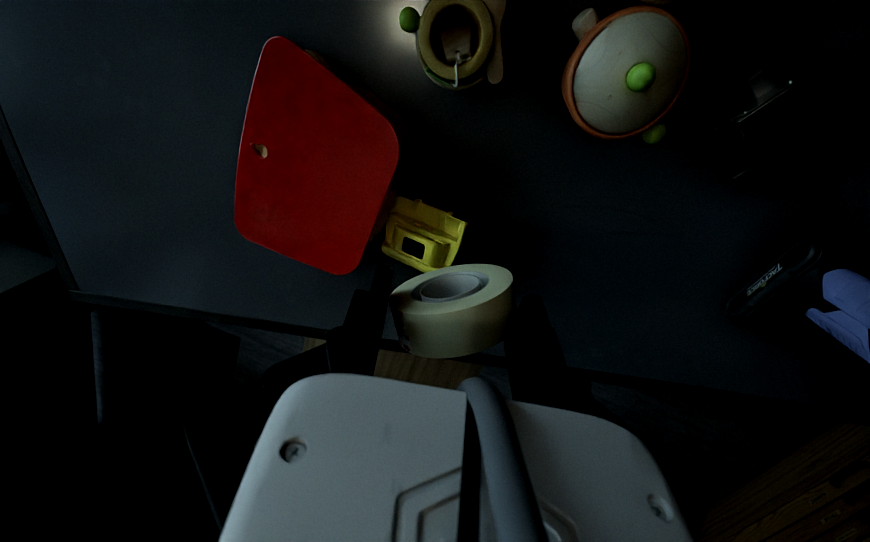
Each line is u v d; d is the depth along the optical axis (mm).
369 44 304
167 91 340
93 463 2120
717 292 372
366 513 70
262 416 107
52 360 1544
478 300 144
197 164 370
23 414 1526
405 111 326
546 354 136
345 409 87
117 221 412
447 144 335
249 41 313
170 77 334
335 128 303
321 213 338
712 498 1781
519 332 162
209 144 359
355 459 78
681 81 236
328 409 86
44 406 1608
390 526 69
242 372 1738
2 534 1649
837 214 326
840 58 276
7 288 1243
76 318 1545
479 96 314
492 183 347
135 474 2203
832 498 1386
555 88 304
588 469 87
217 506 85
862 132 296
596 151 323
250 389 110
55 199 408
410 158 328
